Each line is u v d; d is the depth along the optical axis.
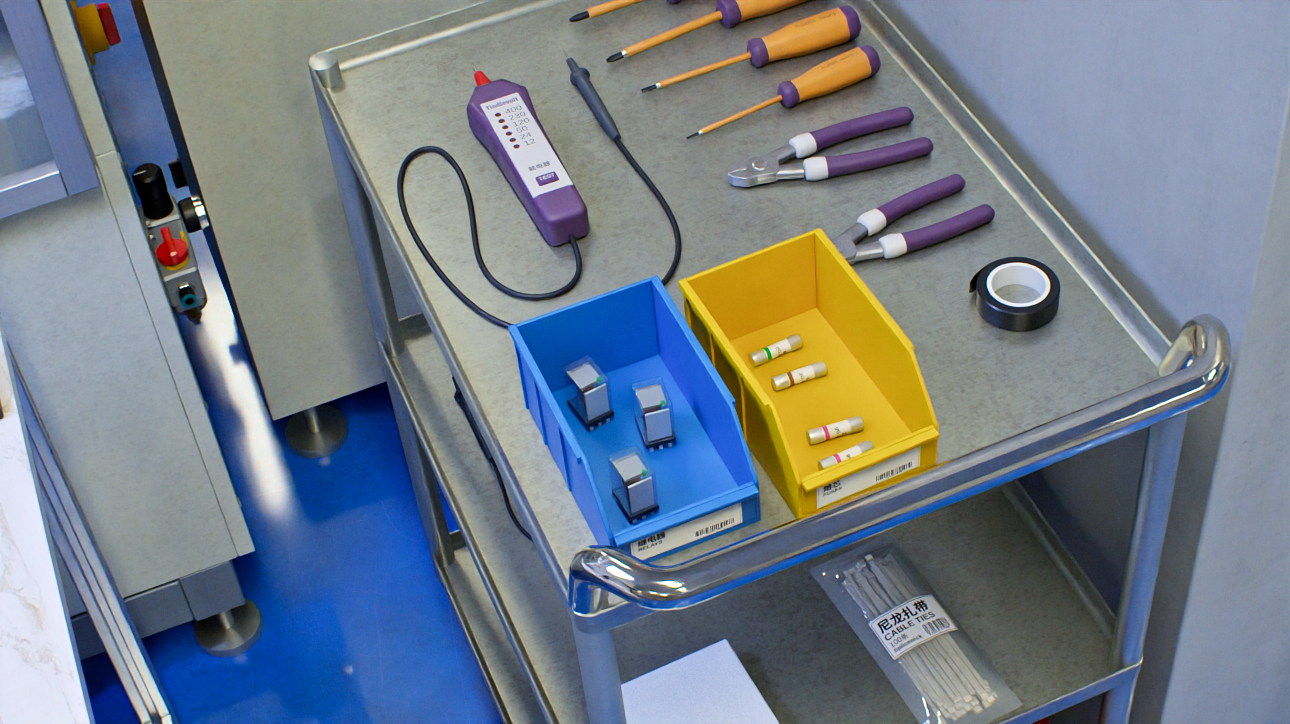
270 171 2.090
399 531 2.327
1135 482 1.484
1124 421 1.144
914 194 1.421
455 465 1.720
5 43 1.878
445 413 1.765
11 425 1.356
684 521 1.196
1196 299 1.299
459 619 1.977
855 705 1.509
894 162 1.461
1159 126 1.270
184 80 1.973
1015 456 1.129
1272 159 1.152
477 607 2.008
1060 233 1.387
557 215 1.415
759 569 1.095
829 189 1.452
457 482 1.706
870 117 1.485
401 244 1.451
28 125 1.780
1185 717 1.593
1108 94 1.322
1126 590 1.428
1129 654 1.476
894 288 1.373
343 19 1.999
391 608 2.247
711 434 1.275
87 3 3.177
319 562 2.305
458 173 1.497
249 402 2.500
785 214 1.437
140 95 2.983
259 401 2.499
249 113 2.030
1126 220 1.358
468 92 1.573
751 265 1.305
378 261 1.739
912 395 1.247
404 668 2.186
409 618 2.235
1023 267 1.352
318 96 1.603
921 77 1.530
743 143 1.498
